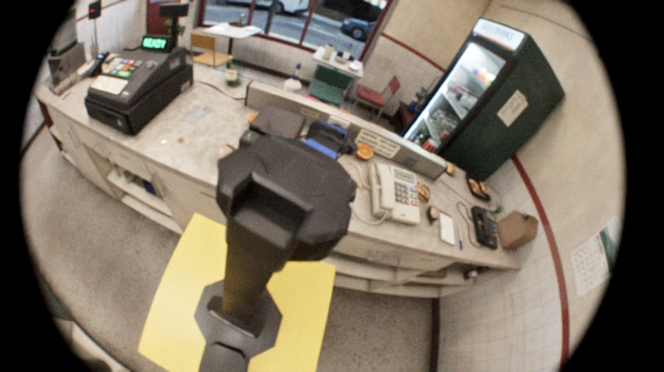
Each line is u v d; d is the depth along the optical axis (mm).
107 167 806
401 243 643
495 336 749
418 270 940
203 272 414
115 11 1226
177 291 358
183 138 589
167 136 570
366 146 827
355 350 1115
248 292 167
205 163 571
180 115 644
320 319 443
